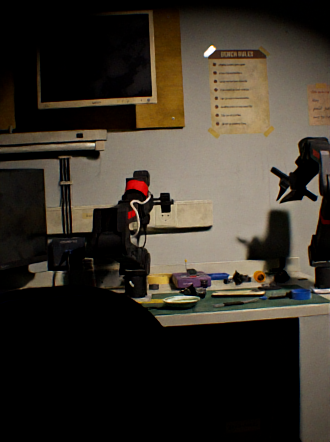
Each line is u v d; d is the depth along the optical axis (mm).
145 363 1056
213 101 2500
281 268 2398
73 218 2441
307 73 2529
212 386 2538
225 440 2119
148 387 1064
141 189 2061
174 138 2494
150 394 1067
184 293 1953
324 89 2534
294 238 2546
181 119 2476
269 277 2401
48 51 2287
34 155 2453
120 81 2292
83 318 1010
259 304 1869
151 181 2492
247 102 2511
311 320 2562
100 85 2293
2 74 2415
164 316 1786
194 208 2477
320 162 1835
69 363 1018
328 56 2534
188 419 1097
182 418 1091
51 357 1007
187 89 2492
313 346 2567
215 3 2490
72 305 1002
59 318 999
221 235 2521
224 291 2067
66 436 1034
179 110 2474
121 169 2482
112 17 2284
